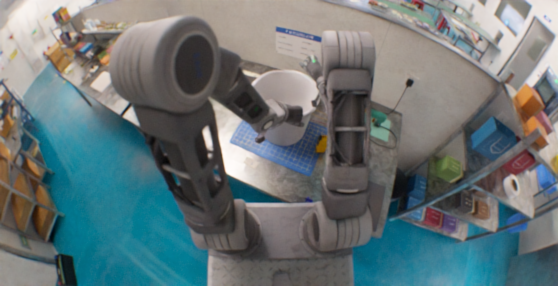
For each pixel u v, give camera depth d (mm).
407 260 1354
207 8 1089
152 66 132
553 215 712
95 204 1524
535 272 579
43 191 1326
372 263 1369
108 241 1357
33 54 2686
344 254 525
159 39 129
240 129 1062
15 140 1045
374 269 1342
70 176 1651
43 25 2537
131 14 1333
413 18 1995
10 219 664
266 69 1314
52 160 1741
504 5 2103
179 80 158
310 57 736
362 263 1375
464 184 759
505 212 1443
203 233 351
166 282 1253
